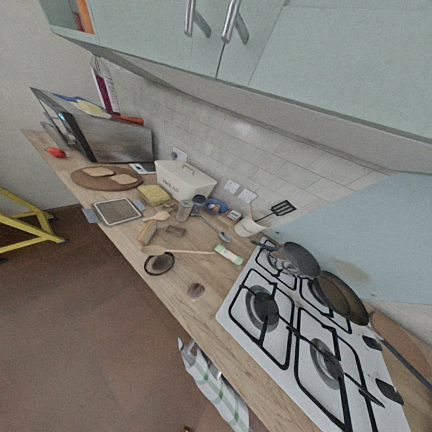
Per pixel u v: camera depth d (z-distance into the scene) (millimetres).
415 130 110
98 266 917
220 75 177
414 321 448
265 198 548
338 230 439
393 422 269
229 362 262
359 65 110
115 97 612
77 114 478
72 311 711
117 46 261
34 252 859
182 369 680
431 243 320
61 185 1043
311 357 310
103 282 856
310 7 109
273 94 155
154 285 324
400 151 161
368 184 331
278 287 437
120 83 723
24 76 582
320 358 309
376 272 437
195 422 576
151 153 827
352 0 100
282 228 581
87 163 641
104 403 541
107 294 815
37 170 872
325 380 284
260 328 321
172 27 181
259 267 478
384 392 298
